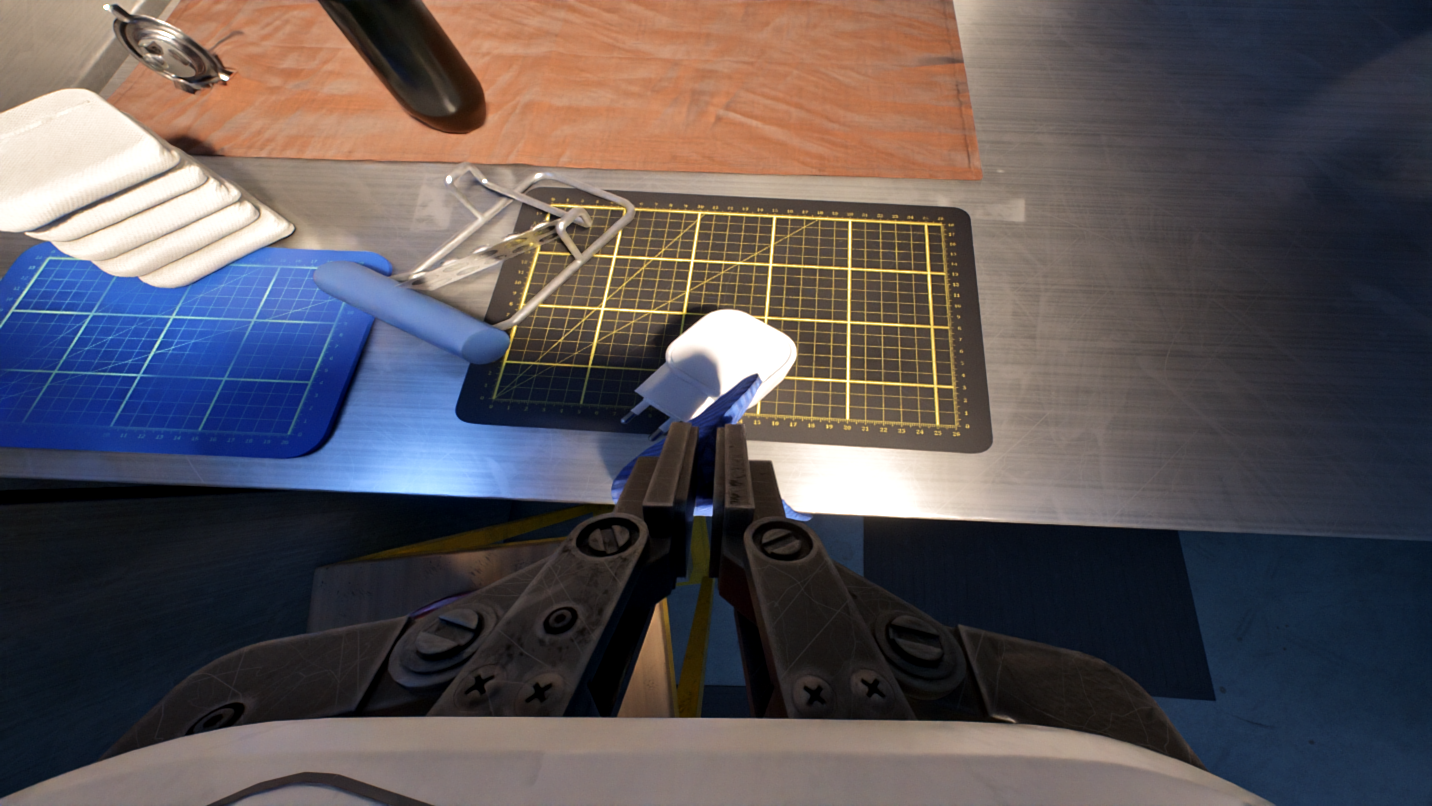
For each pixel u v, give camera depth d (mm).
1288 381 209
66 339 212
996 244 235
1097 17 298
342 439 199
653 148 256
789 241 231
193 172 191
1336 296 225
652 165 251
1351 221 241
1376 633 957
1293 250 234
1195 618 962
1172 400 206
